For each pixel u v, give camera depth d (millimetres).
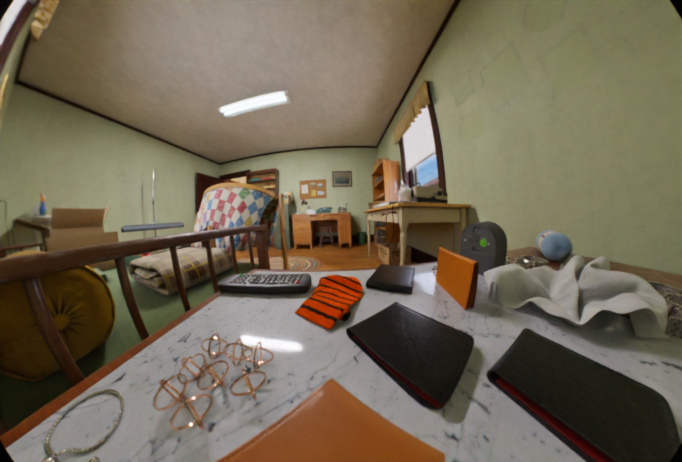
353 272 335
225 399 58
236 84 1271
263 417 54
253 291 223
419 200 1022
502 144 593
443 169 1237
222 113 1719
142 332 120
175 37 458
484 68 514
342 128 2779
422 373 75
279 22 676
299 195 3721
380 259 2071
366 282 253
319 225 3727
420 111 1333
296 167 3649
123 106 725
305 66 1237
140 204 1467
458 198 1099
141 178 1435
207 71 939
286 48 960
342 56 1132
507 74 398
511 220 613
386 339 116
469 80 665
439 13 537
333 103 1988
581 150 205
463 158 965
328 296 211
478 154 804
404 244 979
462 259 170
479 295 173
